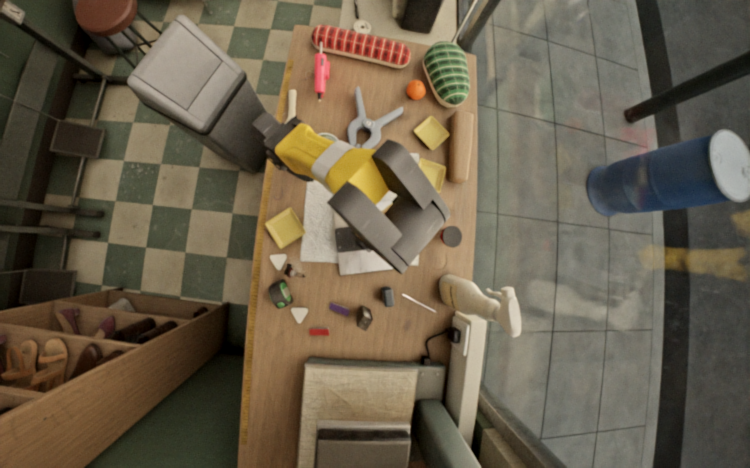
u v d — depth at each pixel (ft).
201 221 4.790
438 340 2.125
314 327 2.030
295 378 1.972
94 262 4.465
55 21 4.117
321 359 1.948
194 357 3.488
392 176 0.738
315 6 5.509
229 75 2.904
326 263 2.091
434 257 2.190
